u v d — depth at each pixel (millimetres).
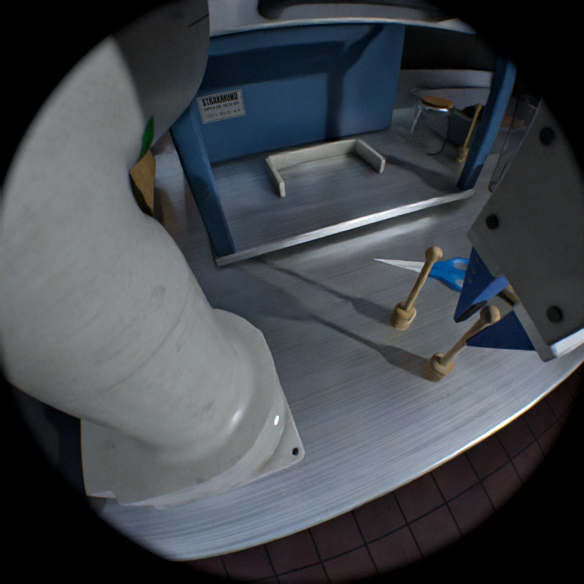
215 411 140
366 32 375
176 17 76
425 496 833
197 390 116
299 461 202
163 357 89
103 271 58
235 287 321
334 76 416
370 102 469
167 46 74
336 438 215
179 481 138
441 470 881
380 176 413
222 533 174
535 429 918
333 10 204
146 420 101
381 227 376
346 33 369
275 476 199
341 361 257
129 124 64
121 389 80
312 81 412
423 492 843
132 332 72
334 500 186
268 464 201
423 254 339
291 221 354
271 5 171
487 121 301
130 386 82
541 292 89
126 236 64
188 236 386
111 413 87
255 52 355
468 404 223
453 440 206
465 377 239
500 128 446
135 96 64
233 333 197
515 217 93
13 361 51
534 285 91
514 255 98
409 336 269
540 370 234
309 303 301
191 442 144
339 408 230
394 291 306
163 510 180
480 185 436
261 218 361
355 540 767
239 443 151
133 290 68
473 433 207
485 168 472
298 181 415
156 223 93
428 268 206
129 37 56
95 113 50
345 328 279
